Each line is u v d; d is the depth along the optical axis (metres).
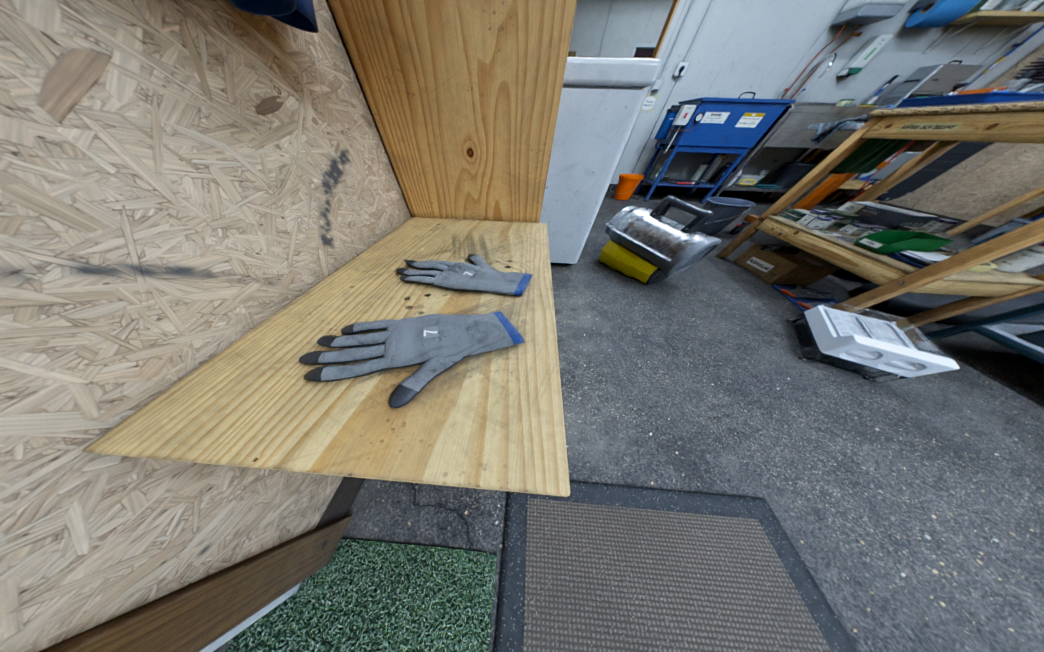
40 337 0.135
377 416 0.172
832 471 0.518
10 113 0.121
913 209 2.150
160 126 0.169
